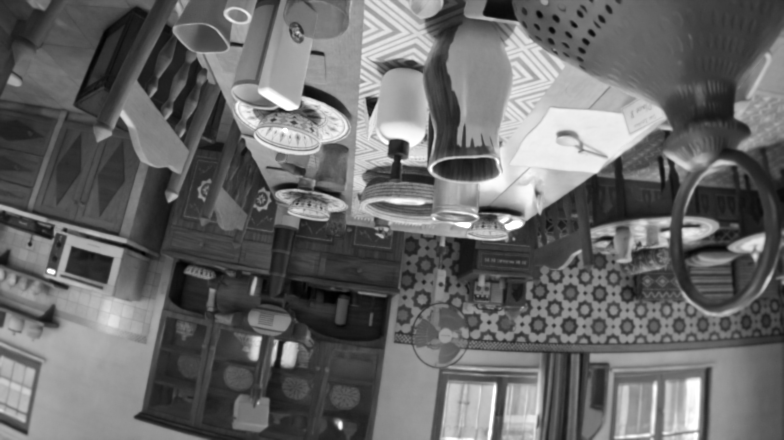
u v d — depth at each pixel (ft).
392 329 10.475
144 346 10.304
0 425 9.102
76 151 10.600
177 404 8.866
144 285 11.002
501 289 10.109
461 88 1.798
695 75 0.477
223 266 9.763
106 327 10.482
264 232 10.183
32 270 11.099
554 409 8.875
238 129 4.603
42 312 10.596
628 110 2.409
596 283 10.678
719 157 0.445
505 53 1.892
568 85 2.358
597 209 7.932
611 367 9.666
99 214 9.889
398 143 2.296
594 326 10.180
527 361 9.936
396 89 2.360
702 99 0.470
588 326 10.194
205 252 9.981
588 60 0.620
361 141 3.429
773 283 9.773
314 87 2.813
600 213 7.787
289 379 9.141
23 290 10.424
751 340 9.459
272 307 8.494
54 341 10.260
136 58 2.554
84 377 9.875
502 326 10.364
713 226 6.460
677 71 0.490
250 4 1.669
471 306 10.616
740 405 8.688
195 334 10.447
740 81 0.471
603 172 9.540
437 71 1.879
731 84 0.468
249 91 2.115
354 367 9.250
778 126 6.582
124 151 10.608
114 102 2.429
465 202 3.099
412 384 9.853
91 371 9.956
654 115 2.228
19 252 11.317
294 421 8.866
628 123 2.407
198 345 9.488
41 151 10.604
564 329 10.214
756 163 0.386
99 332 10.425
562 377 9.094
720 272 10.120
